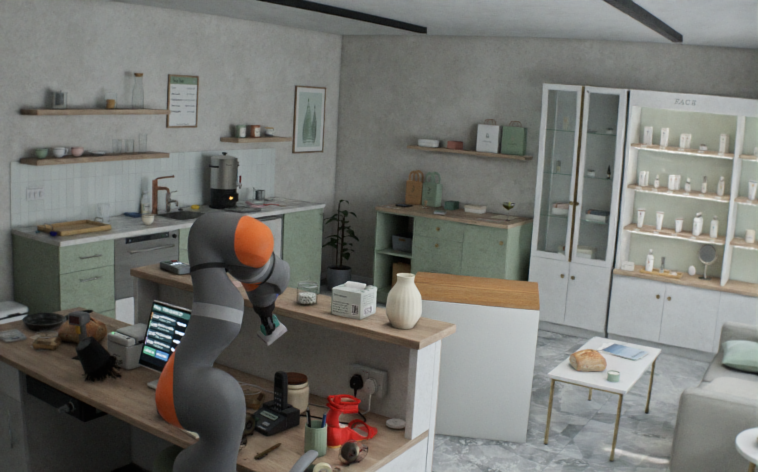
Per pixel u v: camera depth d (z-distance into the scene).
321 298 2.915
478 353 4.267
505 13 5.190
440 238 6.767
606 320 6.297
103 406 2.618
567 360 4.455
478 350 4.265
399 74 7.495
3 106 4.709
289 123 7.290
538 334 6.472
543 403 4.916
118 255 5.004
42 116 4.985
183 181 6.214
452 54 7.164
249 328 3.027
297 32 7.202
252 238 1.985
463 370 4.297
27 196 4.953
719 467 3.400
